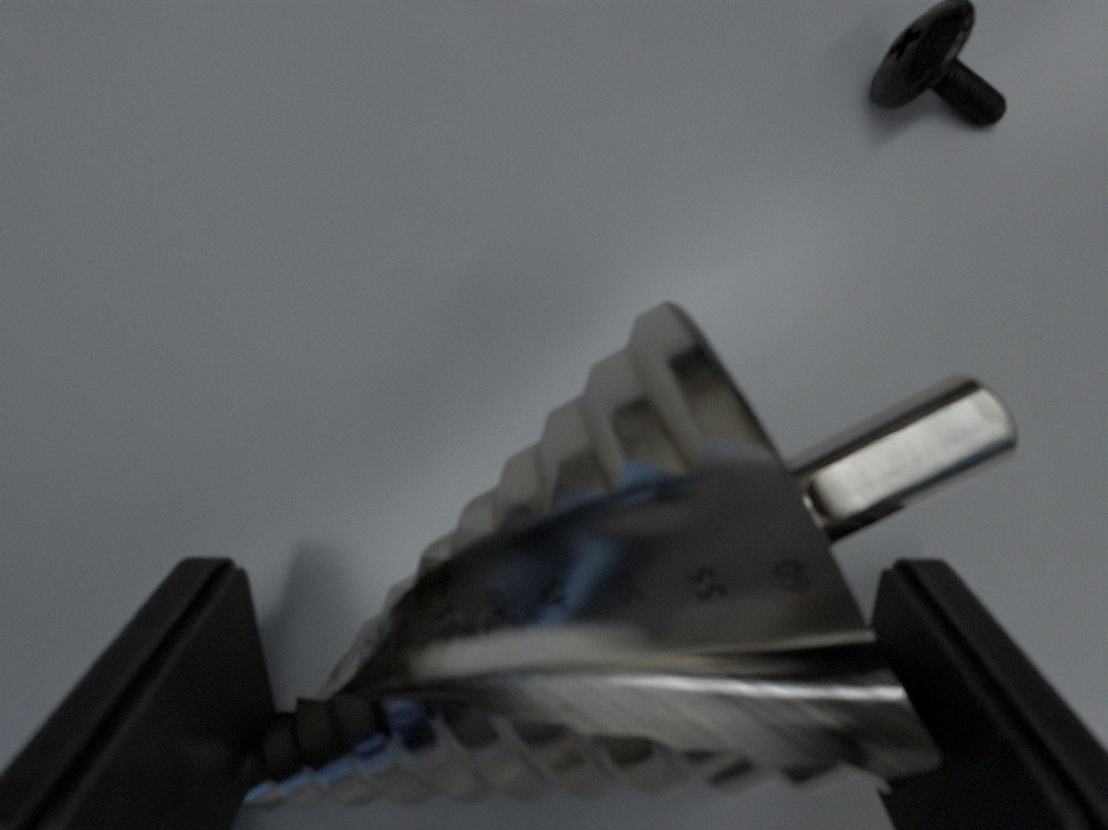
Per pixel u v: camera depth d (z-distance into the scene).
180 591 0.083
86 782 0.061
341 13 0.129
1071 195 0.122
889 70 0.118
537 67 0.127
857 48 0.127
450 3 0.129
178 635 0.078
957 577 0.086
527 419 0.115
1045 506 0.113
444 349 0.118
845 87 0.126
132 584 0.111
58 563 0.111
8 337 0.118
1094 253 0.120
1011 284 0.119
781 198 0.122
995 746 0.068
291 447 0.115
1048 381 0.116
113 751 0.065
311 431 0.115
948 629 0.079
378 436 0.115
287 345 0.118
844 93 0.126
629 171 0.123
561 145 0.124
